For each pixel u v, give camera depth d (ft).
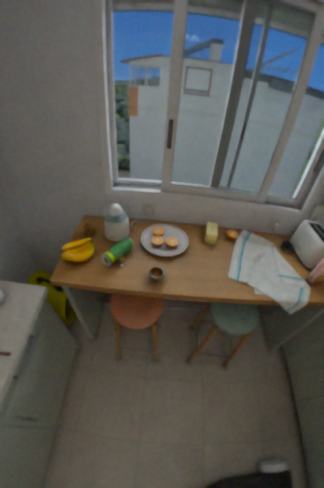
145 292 2.979
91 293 4.862
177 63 2.277
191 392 4.430
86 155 3.329
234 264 3.433
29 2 1.625
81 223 4.049
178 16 1.838
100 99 2.646
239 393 4.388
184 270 3.302
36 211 4.284
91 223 3.694
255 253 3.638
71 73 2.376
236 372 4.778
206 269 3.339
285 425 3.743
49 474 2.909
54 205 4.142
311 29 1.664
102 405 4.110
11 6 1.624
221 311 3.723
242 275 3.258
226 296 2.970
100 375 4.616
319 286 3.151
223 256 3.577
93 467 3.141
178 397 4.341
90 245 3.342
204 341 4.065
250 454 3.363
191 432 3.771
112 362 4.880
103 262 3.240
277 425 3.765
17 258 4.830
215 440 3.632
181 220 4.196
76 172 3.573
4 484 1.676
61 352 3.845
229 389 4.469
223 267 3.388
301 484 2.748
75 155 3.333
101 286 2.993
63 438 3.486
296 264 3.524
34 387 2.768
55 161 3.421
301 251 3.529
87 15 1.822
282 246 3.766
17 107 2.697
